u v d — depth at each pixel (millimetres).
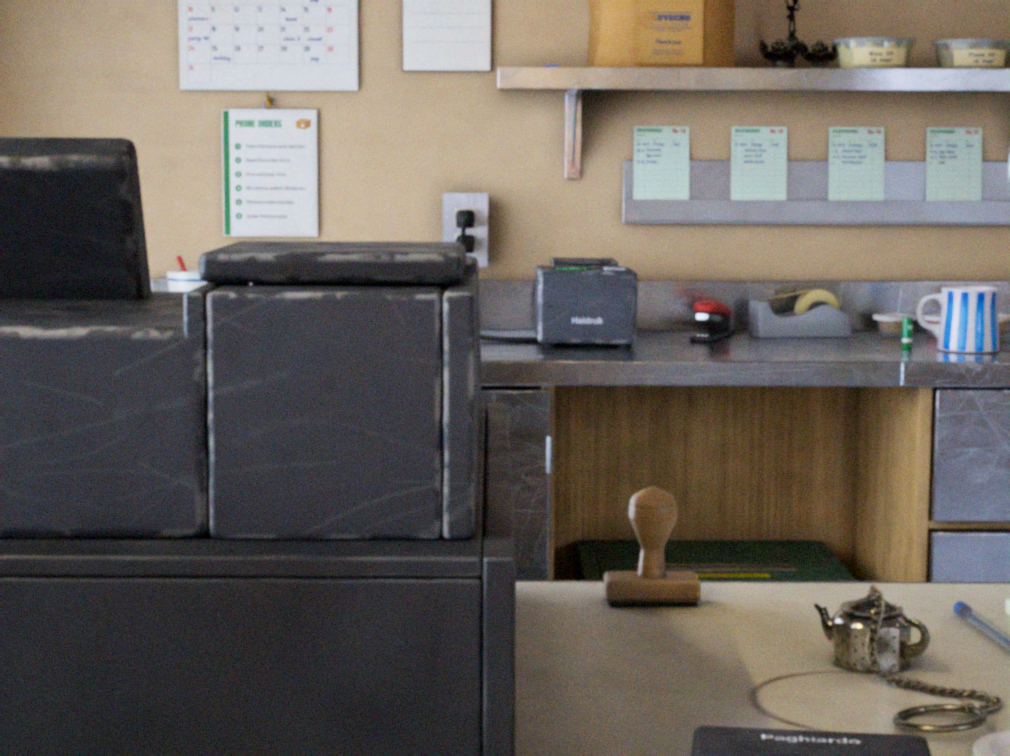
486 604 641
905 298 2874
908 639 897
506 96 2845
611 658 915
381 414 658
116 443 658
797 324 2761
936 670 897
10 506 661
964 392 2457
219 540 664
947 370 2449
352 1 2817
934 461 2472
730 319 2876
